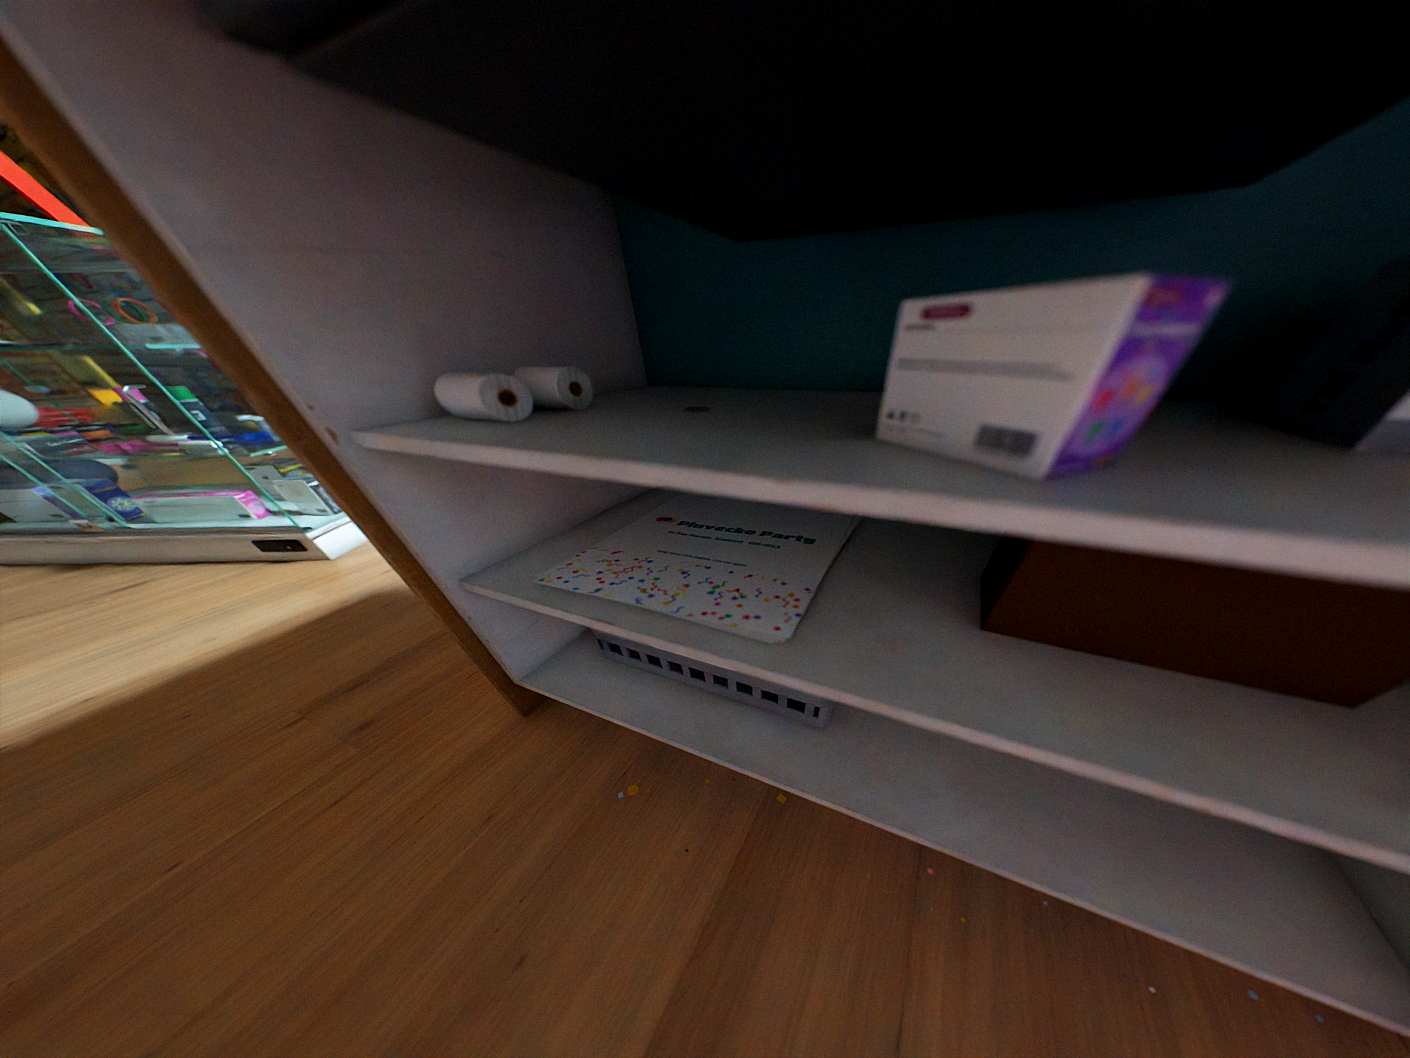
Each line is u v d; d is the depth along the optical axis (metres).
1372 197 0.309
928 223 0.412
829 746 0.495
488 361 0.432
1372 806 0.233
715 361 0.592
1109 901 0.356
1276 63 0.160
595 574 0.463
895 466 0.226
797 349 0.538
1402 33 0.145
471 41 0.141
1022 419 0.195
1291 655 0.286
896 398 0.258
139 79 0.226
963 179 0.273
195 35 0.237
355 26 0.134
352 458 0.355
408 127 0.327
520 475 0.504
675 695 0.570
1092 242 0.378
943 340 0.217
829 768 0.470
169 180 0.243
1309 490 0.182
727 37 0.141
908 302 0.228
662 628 0.388
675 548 0.520
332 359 0.326
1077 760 0.262
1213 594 0.278
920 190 0.292
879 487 0.195
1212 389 0.411
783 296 0.505
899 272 0.446
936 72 0.162
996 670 0.333
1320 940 0.331
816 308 0.499
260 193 0.273
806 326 0.516
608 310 0.550
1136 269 0.379
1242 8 0.132
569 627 0.662
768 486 0.216
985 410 0.210
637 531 0.569
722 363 0.590
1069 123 0.203
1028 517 0.174
